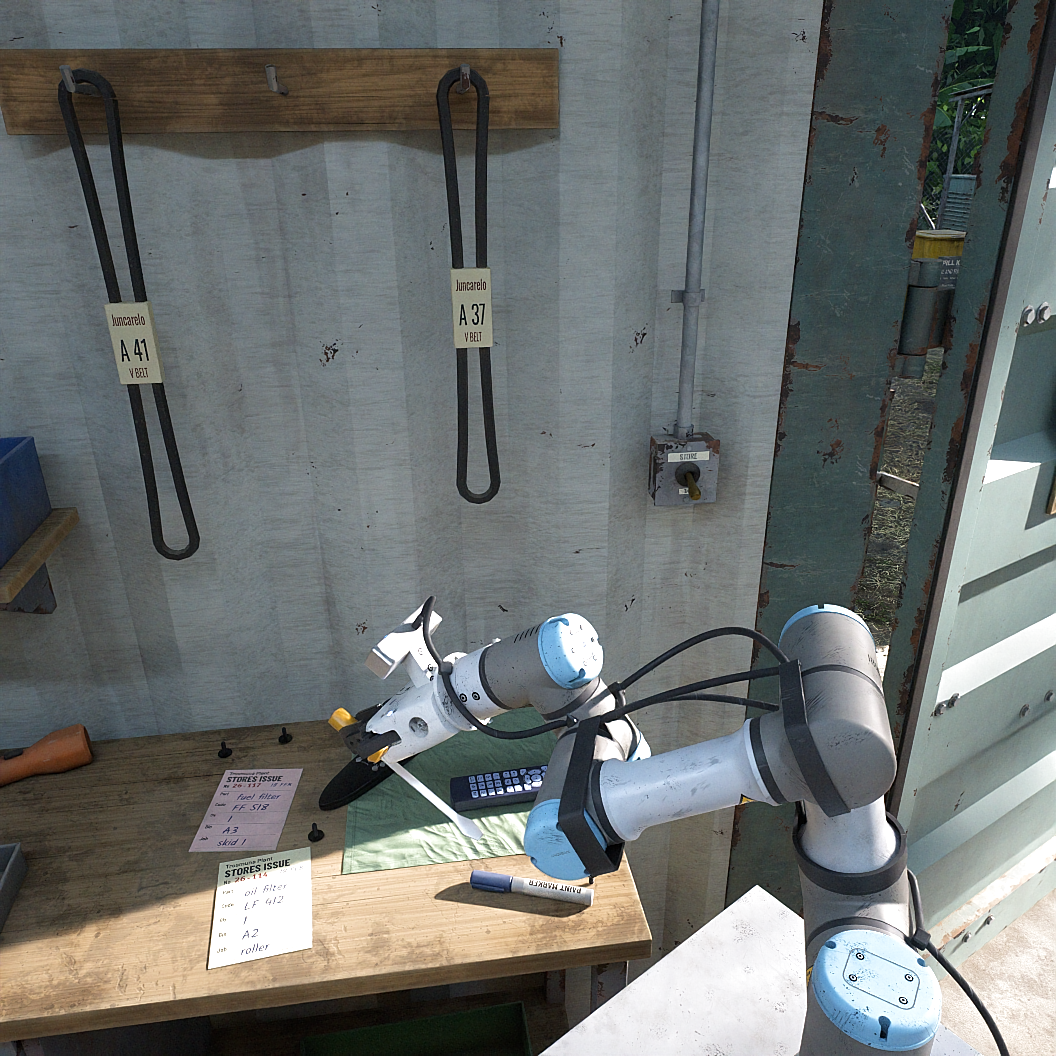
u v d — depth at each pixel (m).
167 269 1.007
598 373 1.126
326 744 1.224
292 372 1.105
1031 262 1.128
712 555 1.284
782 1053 0.802
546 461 1.176
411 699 0.815
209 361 1.069
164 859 1.030
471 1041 1.453
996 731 1.615
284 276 1.057
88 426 1.097
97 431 1.095
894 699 1.380
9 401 1.067
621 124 1.009
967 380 1.153
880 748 0.564
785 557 1.276
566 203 1.035
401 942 0.919
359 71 0.928
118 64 0.895
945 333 1.178
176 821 1.088
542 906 0.960
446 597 1.252
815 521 1.258
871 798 0.580
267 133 0.991
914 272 1.131
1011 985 1.913
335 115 0.942
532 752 1.201
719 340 1.156
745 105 1.037
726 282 1.124
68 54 0.886
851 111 1.032
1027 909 2.068
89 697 1.249
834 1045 0.637
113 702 1.264
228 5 0.936
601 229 1.053
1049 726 1.848
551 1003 1.542
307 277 1.047
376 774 1.138
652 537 1.275
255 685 1.259
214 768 1.180
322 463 1.150
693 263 1.055
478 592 1.273
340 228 1.012
